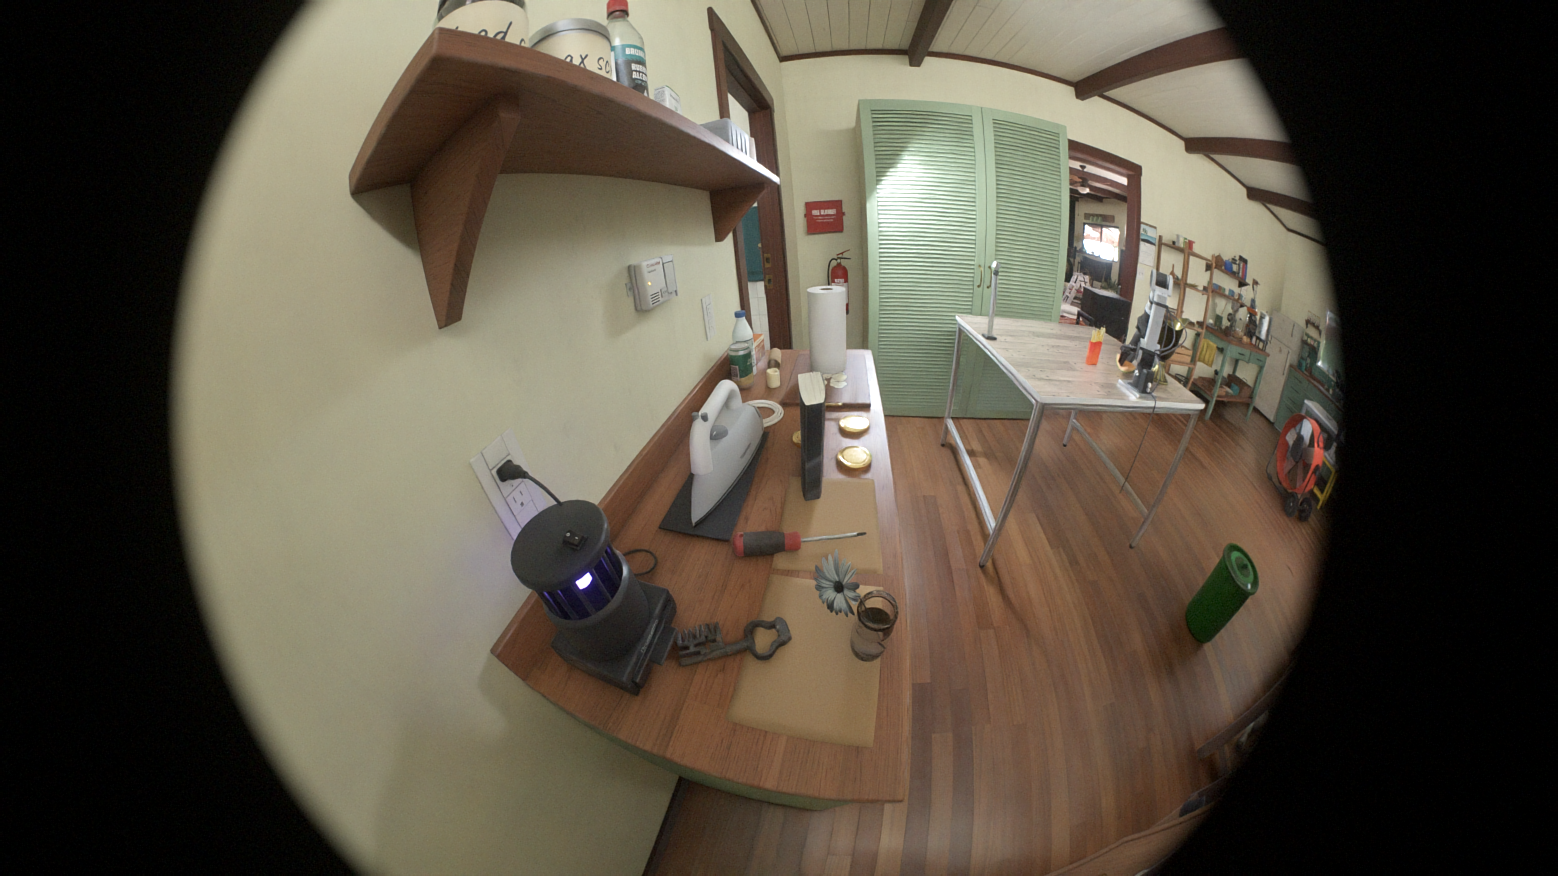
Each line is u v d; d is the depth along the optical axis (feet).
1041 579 3.610
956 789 1.800
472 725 0.686
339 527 0.427
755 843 1.723
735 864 1.522
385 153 0.349
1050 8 2.030
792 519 1.746
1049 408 2.885
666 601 1.252
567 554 0.862
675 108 1.434
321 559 0.344
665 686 1.028
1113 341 4.039
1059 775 1.374
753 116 5.378
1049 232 5.087
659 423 2.286
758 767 0.759
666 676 1.064
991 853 1.018
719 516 1.782
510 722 0.865
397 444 0.657
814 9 4.185
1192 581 2.054
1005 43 3.858
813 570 1.452
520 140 0.714
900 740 0.762
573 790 1.046
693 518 1.701
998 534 3.779
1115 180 10.594
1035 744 1.835
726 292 3.507
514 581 1.080
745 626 1.213
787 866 1.479
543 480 1.292
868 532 1.596
